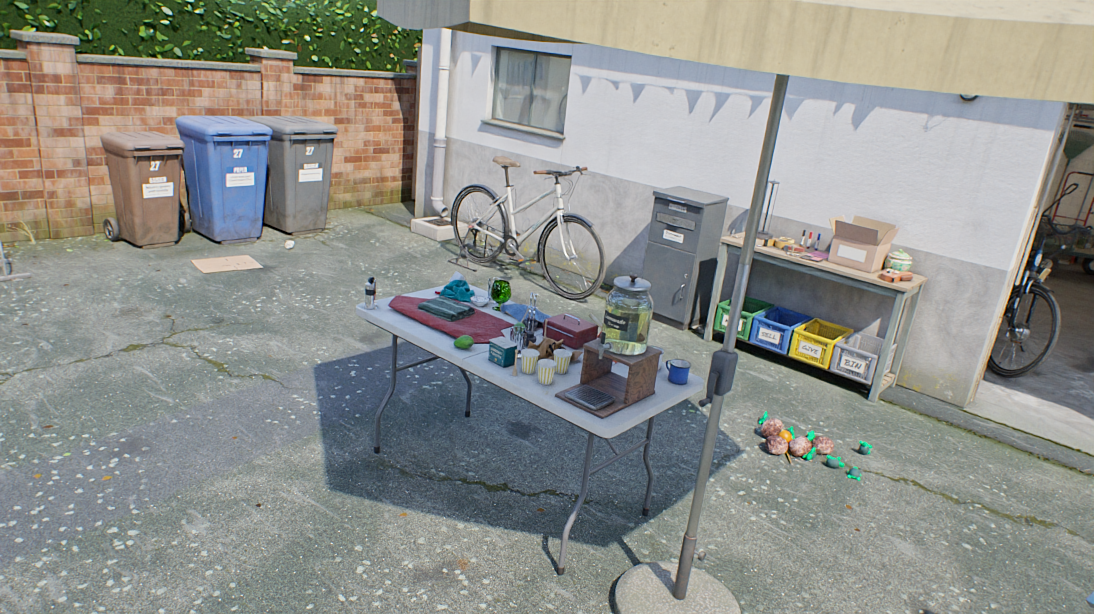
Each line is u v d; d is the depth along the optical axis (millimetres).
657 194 5726
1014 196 4629
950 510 3813
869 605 3061
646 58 6097
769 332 5359
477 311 3633
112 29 6610
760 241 5482
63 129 6106
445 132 7783
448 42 7383
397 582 2885
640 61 6138
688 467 3927
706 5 1201
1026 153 4547
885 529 3589
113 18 6598
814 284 5549
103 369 4241
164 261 6070
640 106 6218
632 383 2827
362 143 8339
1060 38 1130
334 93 7895
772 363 5430
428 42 7692
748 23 1197
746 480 3869
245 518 3146
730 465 3994
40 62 5858
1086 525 3825
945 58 1165
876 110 5046
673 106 6021
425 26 1627
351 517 3228
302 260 6485
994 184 4685
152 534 2992
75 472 3319
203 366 4408
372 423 3998
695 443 4179
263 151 6589
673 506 3573
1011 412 5068
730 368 2498
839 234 5026
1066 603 3217
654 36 1230
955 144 4782
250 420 3892
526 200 7235
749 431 4387
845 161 5238
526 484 3612
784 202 5578
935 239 4962
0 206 5973
